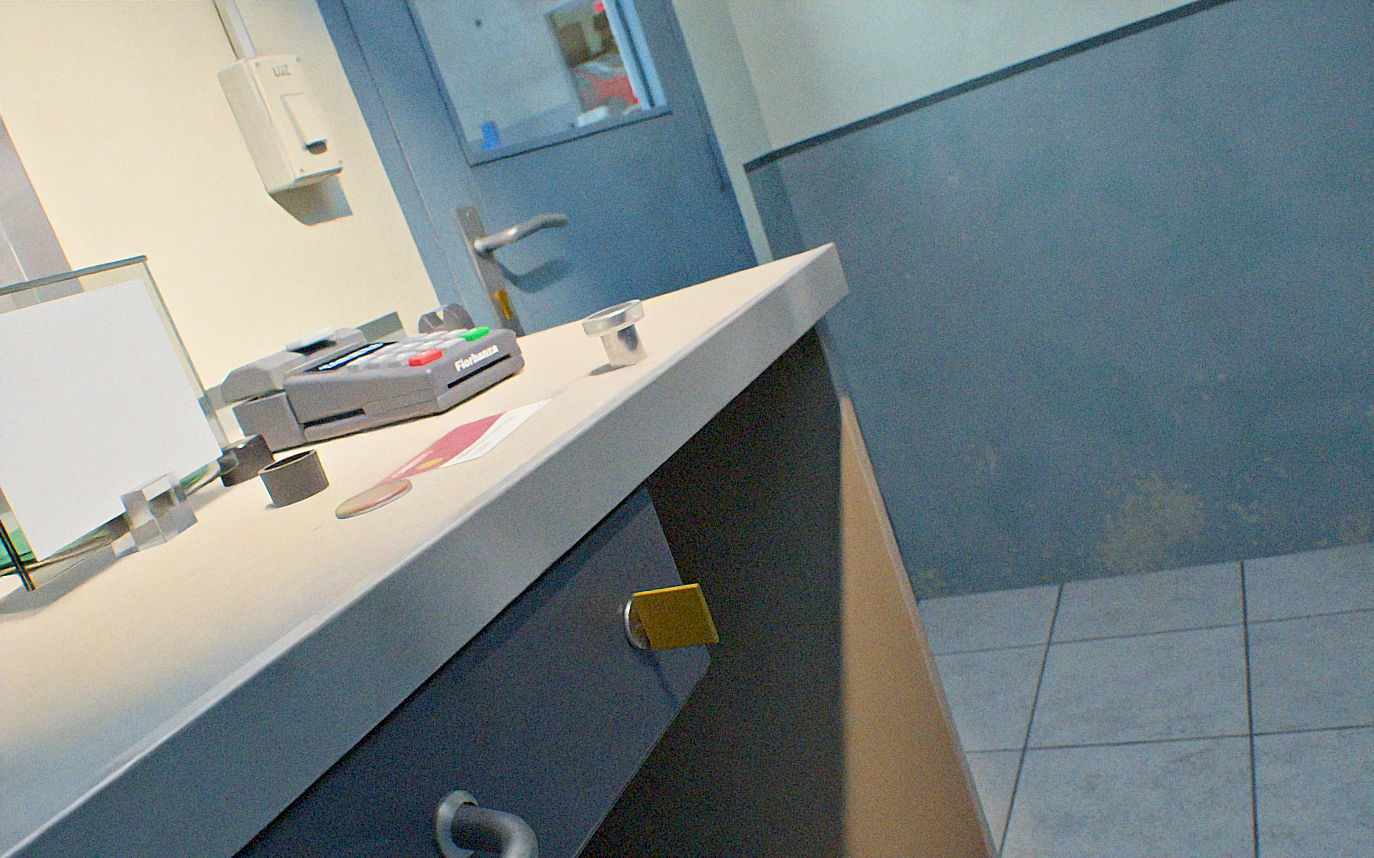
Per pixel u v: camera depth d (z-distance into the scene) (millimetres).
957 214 2110
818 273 715
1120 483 2163
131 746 273
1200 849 1461
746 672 880
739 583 853
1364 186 1829
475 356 646
